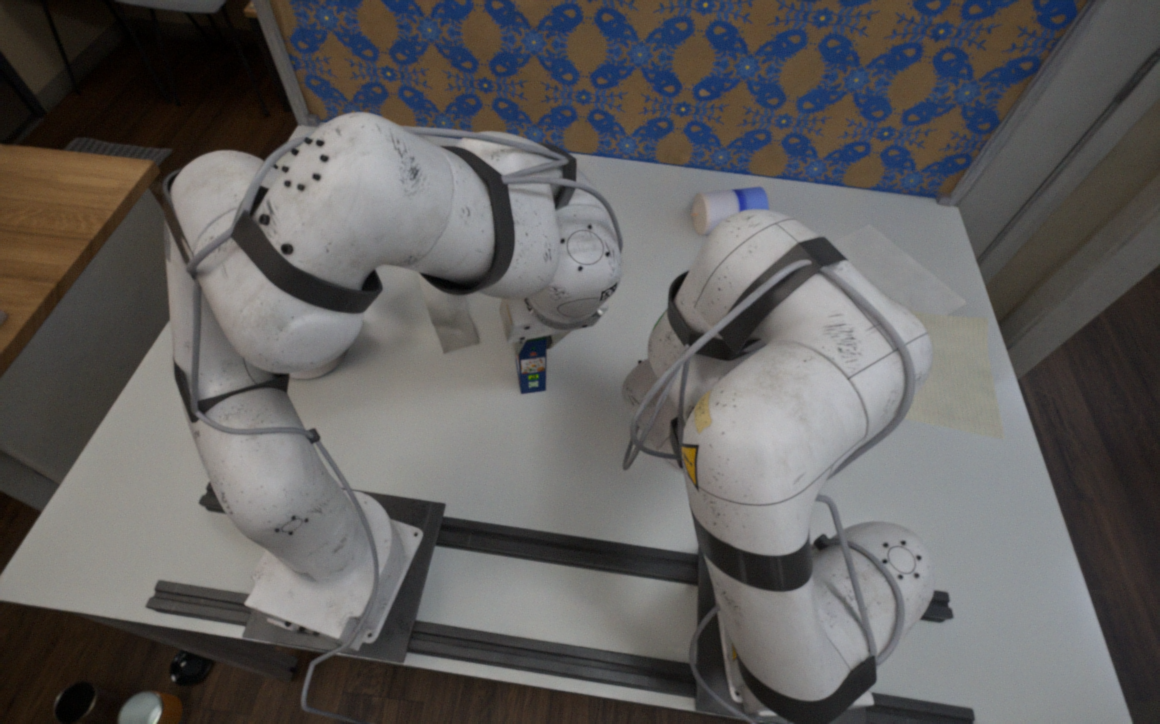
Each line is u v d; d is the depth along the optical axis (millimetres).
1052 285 1455
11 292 1090
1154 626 1560
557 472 809
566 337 937
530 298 554
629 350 928
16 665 1397
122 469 784
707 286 403
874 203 1149
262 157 2448
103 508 754
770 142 1115
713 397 339
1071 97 1137
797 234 380
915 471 833
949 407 895
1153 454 1849
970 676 690
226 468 463
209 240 350
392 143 318
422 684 1412
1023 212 1355
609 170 1170
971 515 800
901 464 838
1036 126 1191
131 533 739
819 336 349
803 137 1098
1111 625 1557
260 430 473
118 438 808
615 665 657
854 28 935
